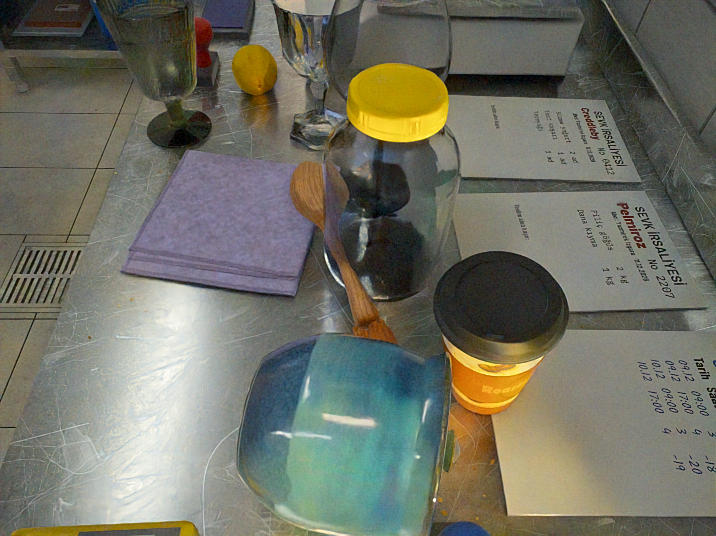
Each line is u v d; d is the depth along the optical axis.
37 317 1.489
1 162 1.873
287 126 0.645
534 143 0.632
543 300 0.347
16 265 1.598
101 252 0.518
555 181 0.597
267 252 0.512
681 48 0.606
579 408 0.428
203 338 0.462
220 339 0.462
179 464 0.396
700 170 0.535
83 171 1.855
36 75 2.200
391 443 0.294
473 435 0.416
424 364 0.332
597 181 0.596
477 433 0.417
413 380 0.315
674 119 0.577
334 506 0.298
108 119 2.035
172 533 0.343
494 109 0.671
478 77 0.719
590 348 0.463
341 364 0.316
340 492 0.294
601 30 0.736
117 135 1.979
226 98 0.676
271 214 0.543
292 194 0.481
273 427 0.303
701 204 0.533
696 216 0.540
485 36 0.658
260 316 0.478
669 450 0.409
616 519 0.381
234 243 0.518
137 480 0.389
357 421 0.296
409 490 0.294
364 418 0.296
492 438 0.415
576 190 0.589
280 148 0.619
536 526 0.377
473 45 0.667
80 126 2.005
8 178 1.825
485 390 0.380
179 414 0.420
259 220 0.537
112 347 0.455
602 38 0.734
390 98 0.369
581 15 0.654
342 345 0.331
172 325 0.470
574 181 0.596
